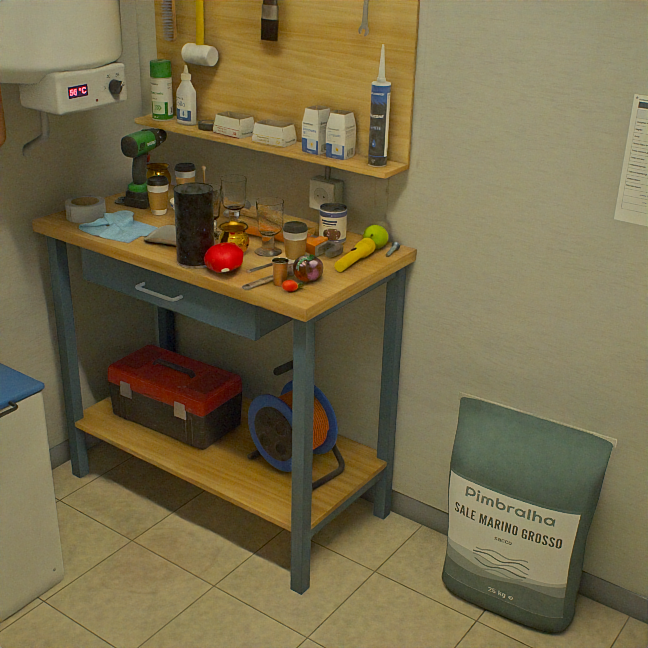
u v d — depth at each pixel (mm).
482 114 2329
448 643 2460
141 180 2820
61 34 2171
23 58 2161
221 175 2925
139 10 2895
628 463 2418
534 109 2244
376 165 2451
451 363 2644
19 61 2163
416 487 2883
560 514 2326
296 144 2643
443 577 2628
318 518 2579
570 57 2150
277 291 2286
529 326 2454
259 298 2274
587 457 2304
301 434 2392
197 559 2740
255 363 3123
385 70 2427
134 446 2882
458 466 2450
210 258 2341
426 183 2493
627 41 2064
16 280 2807
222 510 2956
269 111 2700
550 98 2211
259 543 2813
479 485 2419
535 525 2363
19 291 2828
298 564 2575
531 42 2193
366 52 2443
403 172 2524
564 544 2352
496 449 2395
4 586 2458
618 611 2584
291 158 2737
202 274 2373
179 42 2815
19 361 2901
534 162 2290
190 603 2574
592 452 2304
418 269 2602
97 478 3097
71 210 2693
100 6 2227
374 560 2755
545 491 2323
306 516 2513
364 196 2627
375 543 2826
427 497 2870
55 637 2447
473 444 2424
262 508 2613
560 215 2297
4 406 2288
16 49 2151
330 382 2949
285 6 2544
